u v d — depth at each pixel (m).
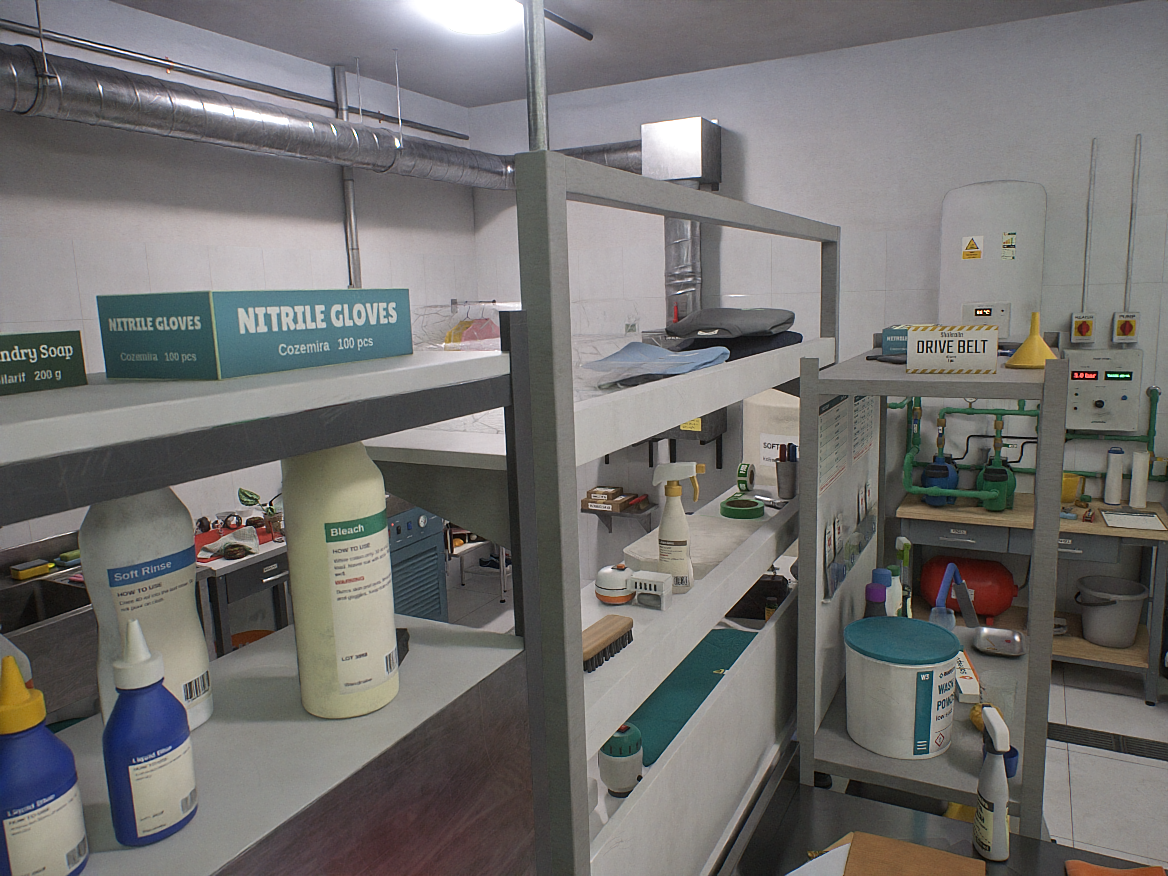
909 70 4.190
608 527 5.364
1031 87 3.967
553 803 0.994
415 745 0.710
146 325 0.638
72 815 0.530
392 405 0.668
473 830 0.793
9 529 3.070
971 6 3.722
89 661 2.744
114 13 3.330
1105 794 3.052
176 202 3.607
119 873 0.540
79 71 2.788
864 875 1.414
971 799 1.609
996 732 1.426
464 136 5.309
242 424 0.542
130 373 0.653
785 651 1.844
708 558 1.612
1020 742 1.775
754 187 4.633
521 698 0.858
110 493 0.467
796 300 4.620
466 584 5.515
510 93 5.036
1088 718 3.581
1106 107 3.846
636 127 4.887
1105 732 3.471
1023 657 2.174
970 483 4.363
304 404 0.588
